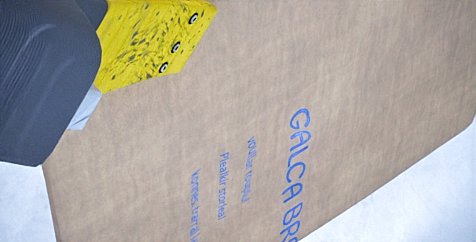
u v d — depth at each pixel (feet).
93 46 0.751
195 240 1.338
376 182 1.567
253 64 1.193
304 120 1.334
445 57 1.501
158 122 1.149
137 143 1.149
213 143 1.235
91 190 1.150
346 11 1.259
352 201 1.550
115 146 1.130
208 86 1.165
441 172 1.807
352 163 1.485
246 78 1.200
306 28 1.222
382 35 1.347
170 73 1.076
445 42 1.477
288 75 1.252
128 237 1.244
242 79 1.197
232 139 1.255
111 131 1.111
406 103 1.495
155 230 1.269
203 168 1.253
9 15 0.722
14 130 0.745
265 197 1.383
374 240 1.721
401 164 1.589
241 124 1.248
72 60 0.739
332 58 1.296
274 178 1.370
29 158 0.769
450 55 1.508
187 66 1.123
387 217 1.748
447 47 1.489
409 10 1.360
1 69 0.729
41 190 1.745
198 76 1.144
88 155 1.112
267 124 1.284
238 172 1.306
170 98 1.137
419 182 1.792
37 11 0.729
